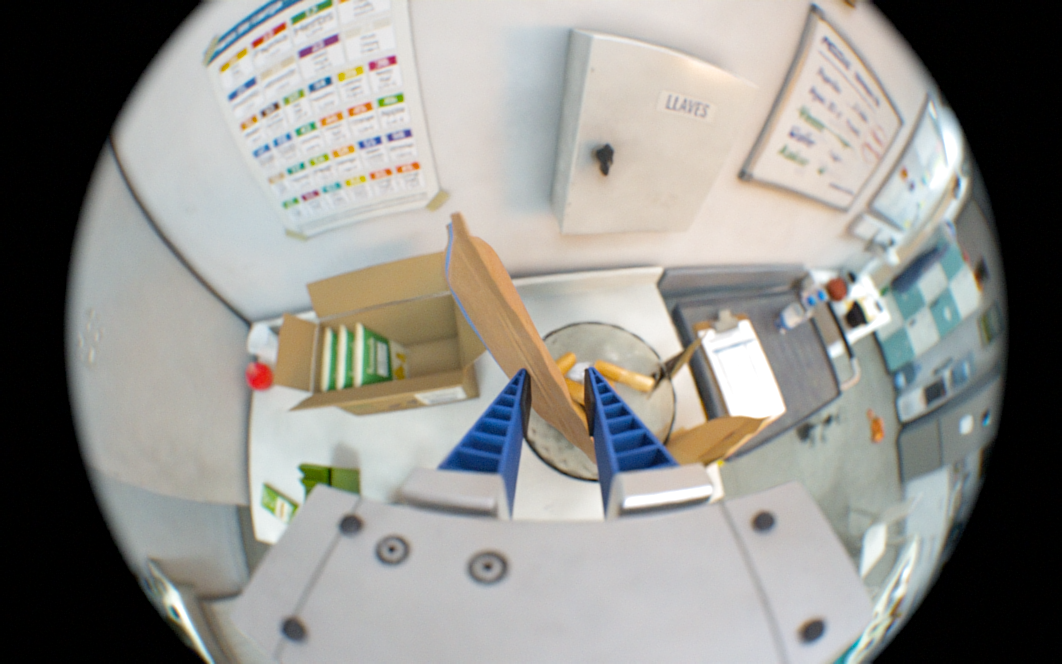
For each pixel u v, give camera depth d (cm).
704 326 72.4
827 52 13.1
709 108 25.2
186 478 21.9
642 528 5.1
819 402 63.0
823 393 64.4
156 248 19.5
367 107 25.9
